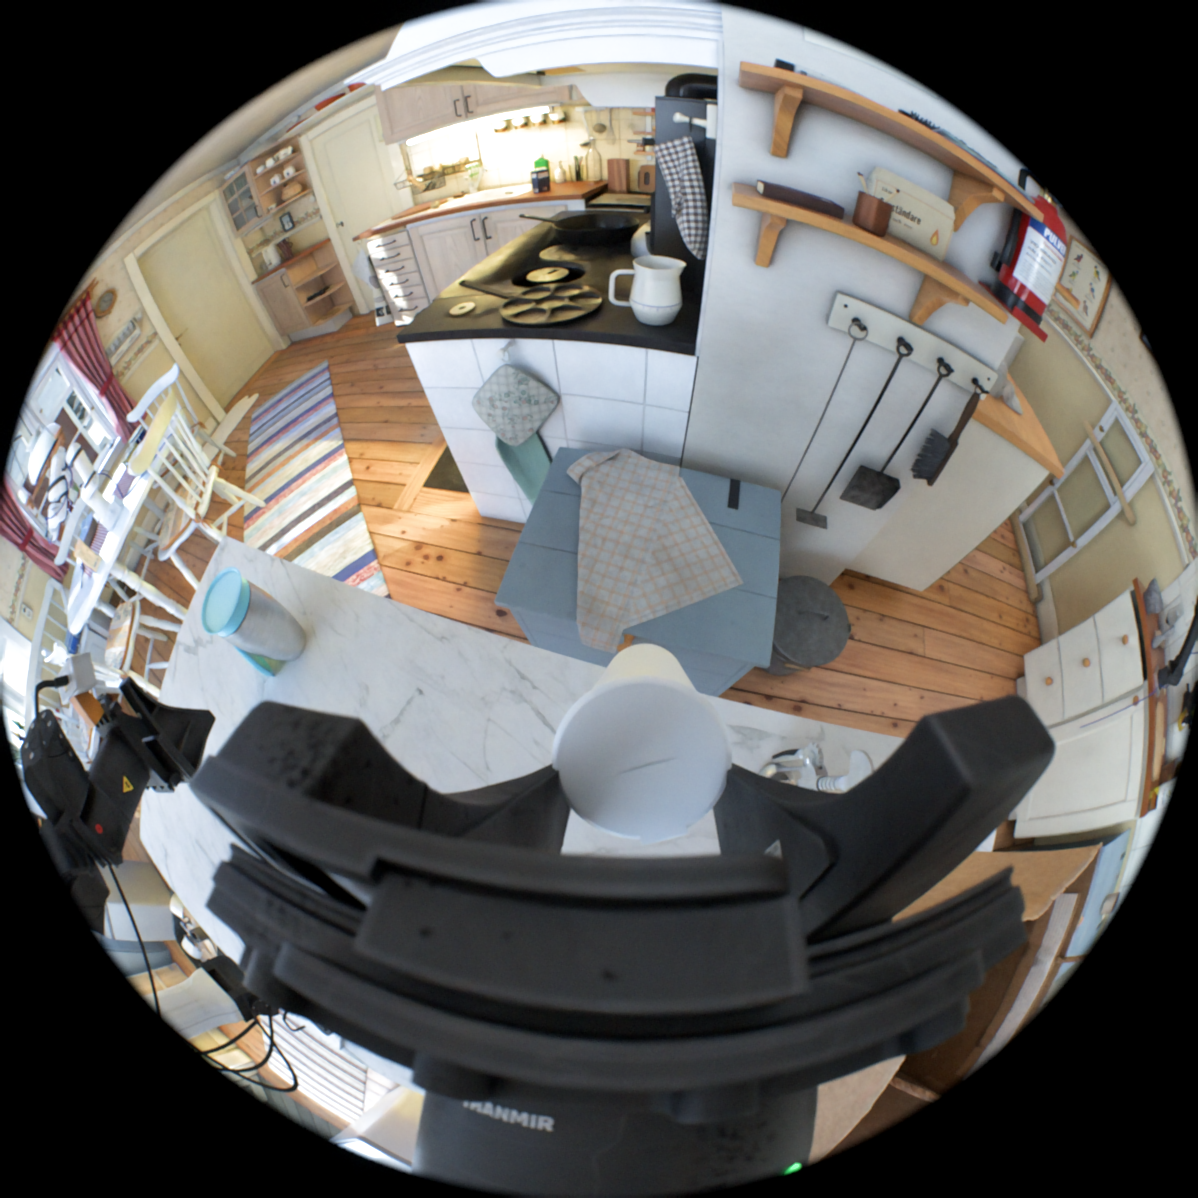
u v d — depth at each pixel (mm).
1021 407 569
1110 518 606
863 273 410
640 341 697
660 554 811
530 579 802
